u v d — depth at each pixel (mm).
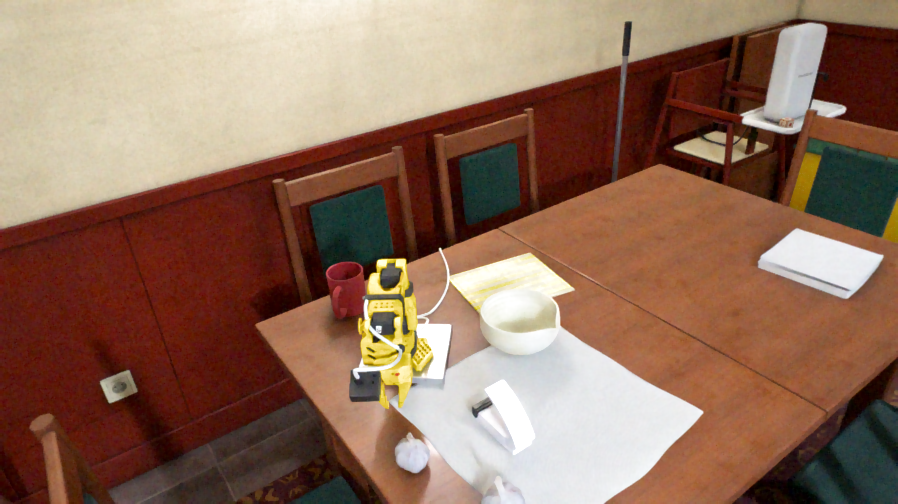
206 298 1884
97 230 1627
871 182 1874
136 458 1941
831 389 1109
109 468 1900
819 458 1315
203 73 1631
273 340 1319
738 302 1352
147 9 1500
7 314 1579
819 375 1142
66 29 1422
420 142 2125
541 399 1124
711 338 1250
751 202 1766
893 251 1500
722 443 1015
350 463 1550
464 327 1324
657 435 1036
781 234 1599
